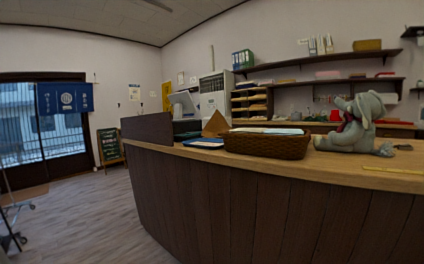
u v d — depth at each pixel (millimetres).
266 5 2008
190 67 3319
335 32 1506
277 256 414
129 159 1102
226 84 2432
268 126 1961
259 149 440
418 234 161
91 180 2396
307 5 1633
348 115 390
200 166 584
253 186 445
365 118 302
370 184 233
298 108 2046
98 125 2922
